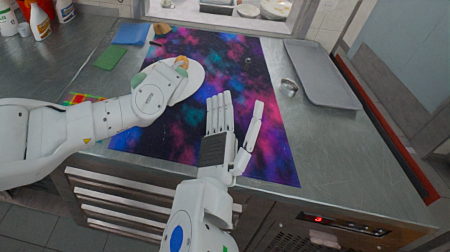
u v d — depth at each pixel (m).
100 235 1.130
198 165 0.423
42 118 0.420
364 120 0.802
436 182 1.405
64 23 1.250
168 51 1.079
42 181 1.015
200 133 0.732
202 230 0.299
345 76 0.995
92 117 0.438
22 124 0.388
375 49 2.029
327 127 0.772
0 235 1.114
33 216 1.181
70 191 0.856
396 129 1.708
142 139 0.707
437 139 1.434
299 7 1.131
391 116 1.806
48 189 1.066
